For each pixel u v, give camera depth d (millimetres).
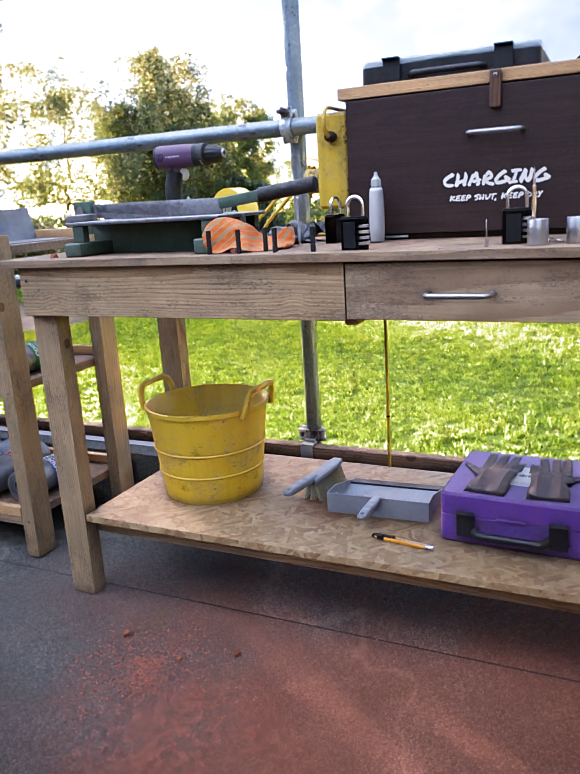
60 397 1742
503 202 1434
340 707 1403
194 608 1774
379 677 1481
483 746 1283
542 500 1470
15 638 1698
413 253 1255
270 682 1487
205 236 1467
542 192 1399
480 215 1459
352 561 1515
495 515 1501
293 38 2037
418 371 14158
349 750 1294
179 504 1839
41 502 2074
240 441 1792
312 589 1830
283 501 1817
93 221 1619
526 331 17168
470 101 1412
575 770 1219
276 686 1474
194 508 1809
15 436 1997
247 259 1393
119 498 1901
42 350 1728
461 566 1454
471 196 1457
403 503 1664
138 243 1680
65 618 1767
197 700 1448
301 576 1895
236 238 1418
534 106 1367
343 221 1333
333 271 1342
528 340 16210
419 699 1410
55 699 1478
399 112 1474
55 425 1772
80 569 1865
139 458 2456
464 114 1423
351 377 13952
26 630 1727
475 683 1445
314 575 1896
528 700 1389
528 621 1641
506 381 12974
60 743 1356
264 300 1418
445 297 1224
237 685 1485
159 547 2105
